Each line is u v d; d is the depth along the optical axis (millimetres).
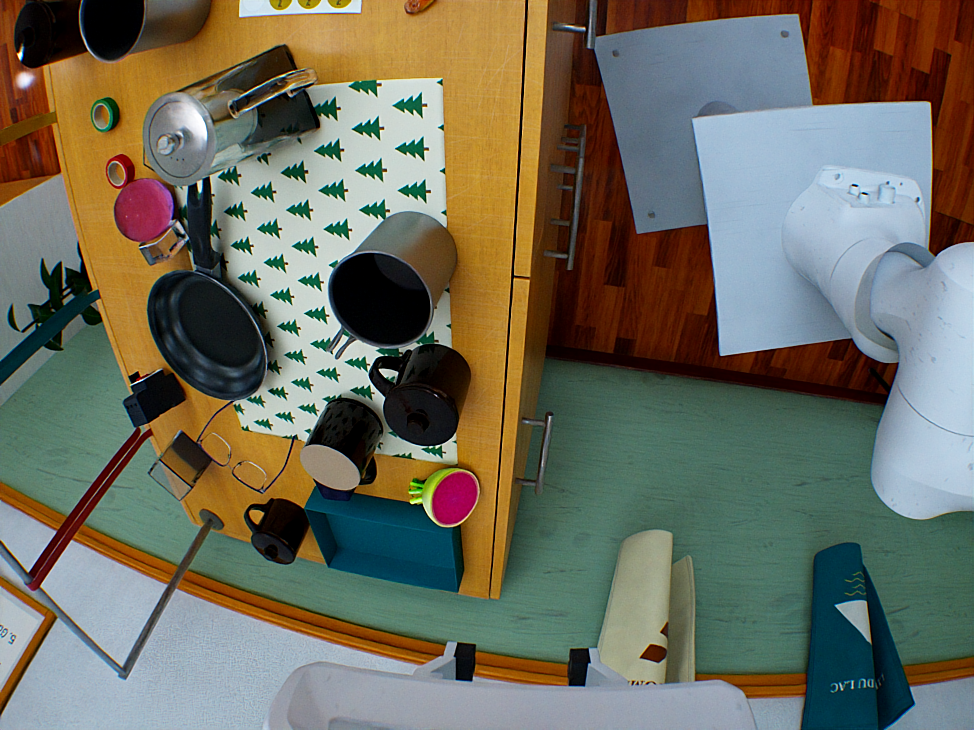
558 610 981
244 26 448
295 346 685
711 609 966
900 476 353
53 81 501
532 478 1262
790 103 1101
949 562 974
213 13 441
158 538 1046
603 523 1156
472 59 446
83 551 980
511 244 551
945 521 1082
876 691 709
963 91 919
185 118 367
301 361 699
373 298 564
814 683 772
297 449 808
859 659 733
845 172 535
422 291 600
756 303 677
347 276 525
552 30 478
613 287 1531
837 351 1482
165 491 1158
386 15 430
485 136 489
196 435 851
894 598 924
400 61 456
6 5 1180
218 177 559
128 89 502
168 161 392
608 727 176
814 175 558
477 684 209
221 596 932
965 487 294
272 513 867
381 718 181
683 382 1569
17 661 713
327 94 486
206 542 1056
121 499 1120
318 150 524
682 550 1090
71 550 975
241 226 593
